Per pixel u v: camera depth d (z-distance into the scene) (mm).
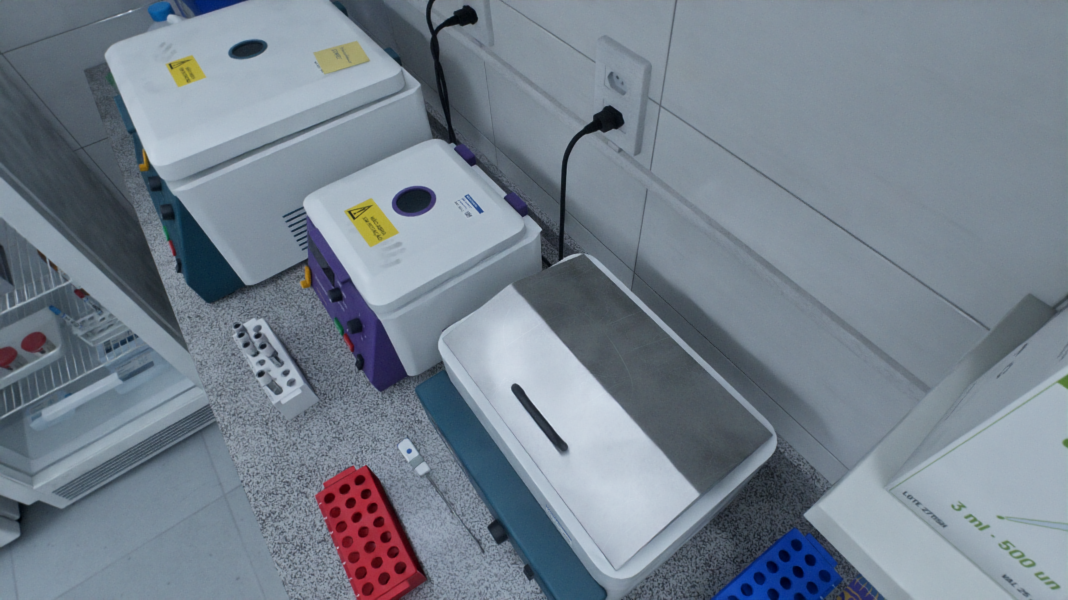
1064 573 243
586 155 801
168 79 859
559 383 617
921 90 383
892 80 396
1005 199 374
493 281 815
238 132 791
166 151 757
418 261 730
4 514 1548
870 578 303
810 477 718
